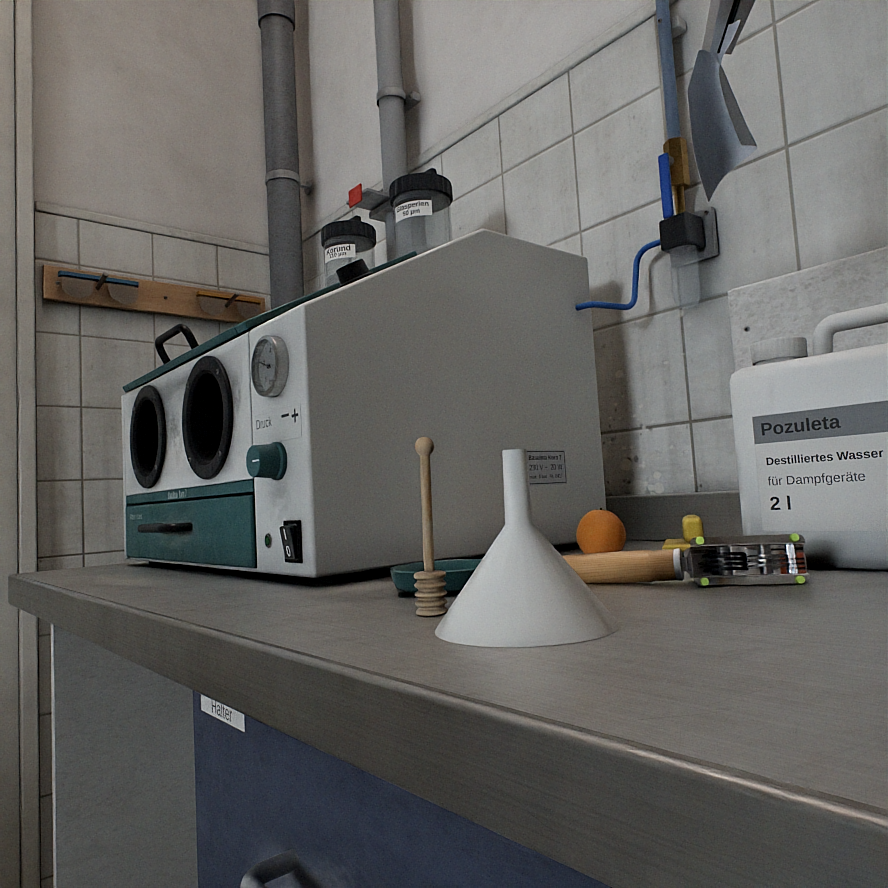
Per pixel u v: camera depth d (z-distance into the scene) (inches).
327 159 63.36
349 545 24.95
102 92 60.68
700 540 19.06
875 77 28.93
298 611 18.79
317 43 64.95
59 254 56.90
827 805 6.08
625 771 7.58
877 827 5.74
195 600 22.39
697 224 33.69
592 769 7.92
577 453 33.58
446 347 28.87
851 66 29.63
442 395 28.47
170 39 65.12
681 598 17.31
